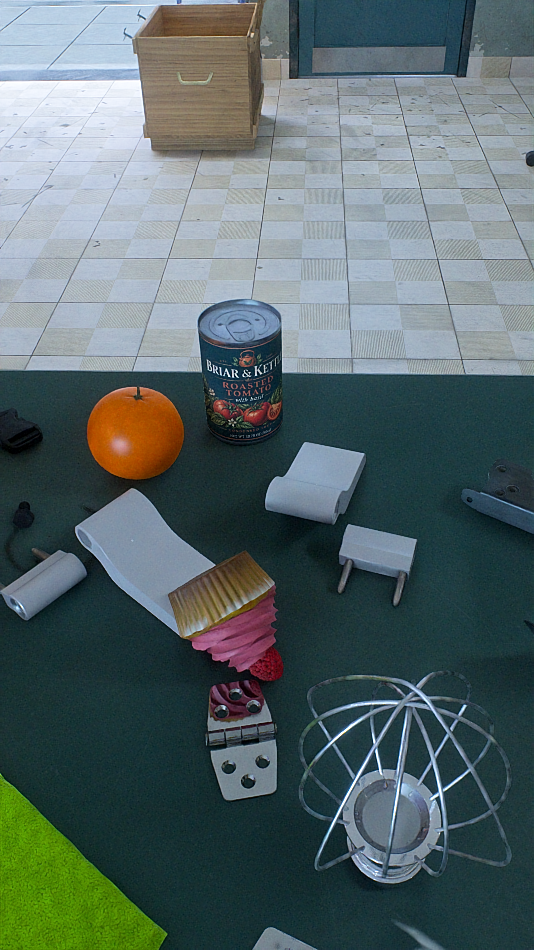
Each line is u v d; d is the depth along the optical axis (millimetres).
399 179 3165
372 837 382
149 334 2316
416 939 377
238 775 439
